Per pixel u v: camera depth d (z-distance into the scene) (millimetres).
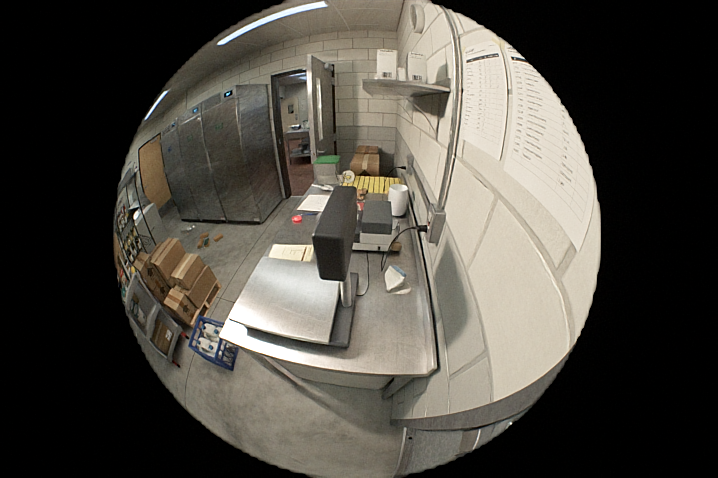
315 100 1664
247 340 556
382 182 1583
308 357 534
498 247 291
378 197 1367
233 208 2536
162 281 1303
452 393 330
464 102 379
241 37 934
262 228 2647
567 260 120
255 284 669
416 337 586
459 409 263
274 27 1026
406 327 619
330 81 2032
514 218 246
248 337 566
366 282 783
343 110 2395
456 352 386
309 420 887
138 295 869
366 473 429
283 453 560
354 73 2043
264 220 2813
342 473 425
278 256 898
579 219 95
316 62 1442
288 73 2045
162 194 2997
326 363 521
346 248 382
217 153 2015
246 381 1059
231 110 1667
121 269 524
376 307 689
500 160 275
